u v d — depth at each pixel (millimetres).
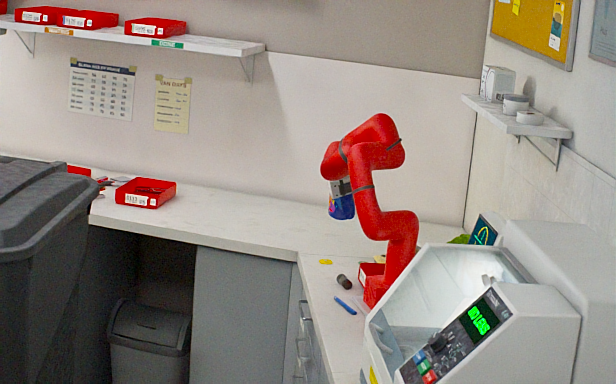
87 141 4415
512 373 2004
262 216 3991
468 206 4102
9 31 4412
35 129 4458
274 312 3690
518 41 3570
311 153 4227
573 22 3044
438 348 2088
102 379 4236
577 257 2281
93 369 4140
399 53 4103
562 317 1997
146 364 4000
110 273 4202
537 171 3290
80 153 4431
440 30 4058
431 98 4098
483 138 3965
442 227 4121
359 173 3024
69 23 4069
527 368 2007
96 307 4107
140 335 3999
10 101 4463
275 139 4247
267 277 3674
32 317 2701
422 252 2512
